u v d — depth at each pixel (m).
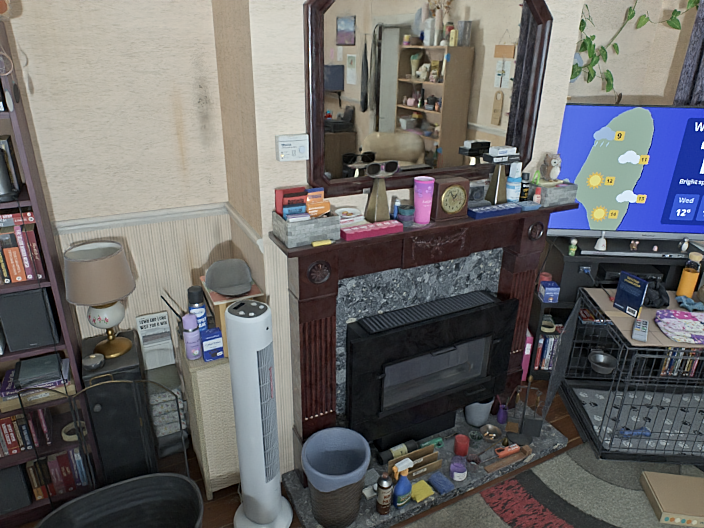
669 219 2.569
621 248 2.610
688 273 2.487
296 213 1.645
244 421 1.778
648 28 2.966
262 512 1.935
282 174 1.709
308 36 1.556
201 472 2.162
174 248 2.134
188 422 2.448
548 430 2.482
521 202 2.070
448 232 2.007
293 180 1.735
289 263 1.809
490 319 2.187
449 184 1.845
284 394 2.052
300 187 1.708
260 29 1.512
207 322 2.100
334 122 1.716
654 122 2.389
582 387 2.856
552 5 1.975
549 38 1.987
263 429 1.794
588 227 2.607
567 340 2.603
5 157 1.619
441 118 1.910
